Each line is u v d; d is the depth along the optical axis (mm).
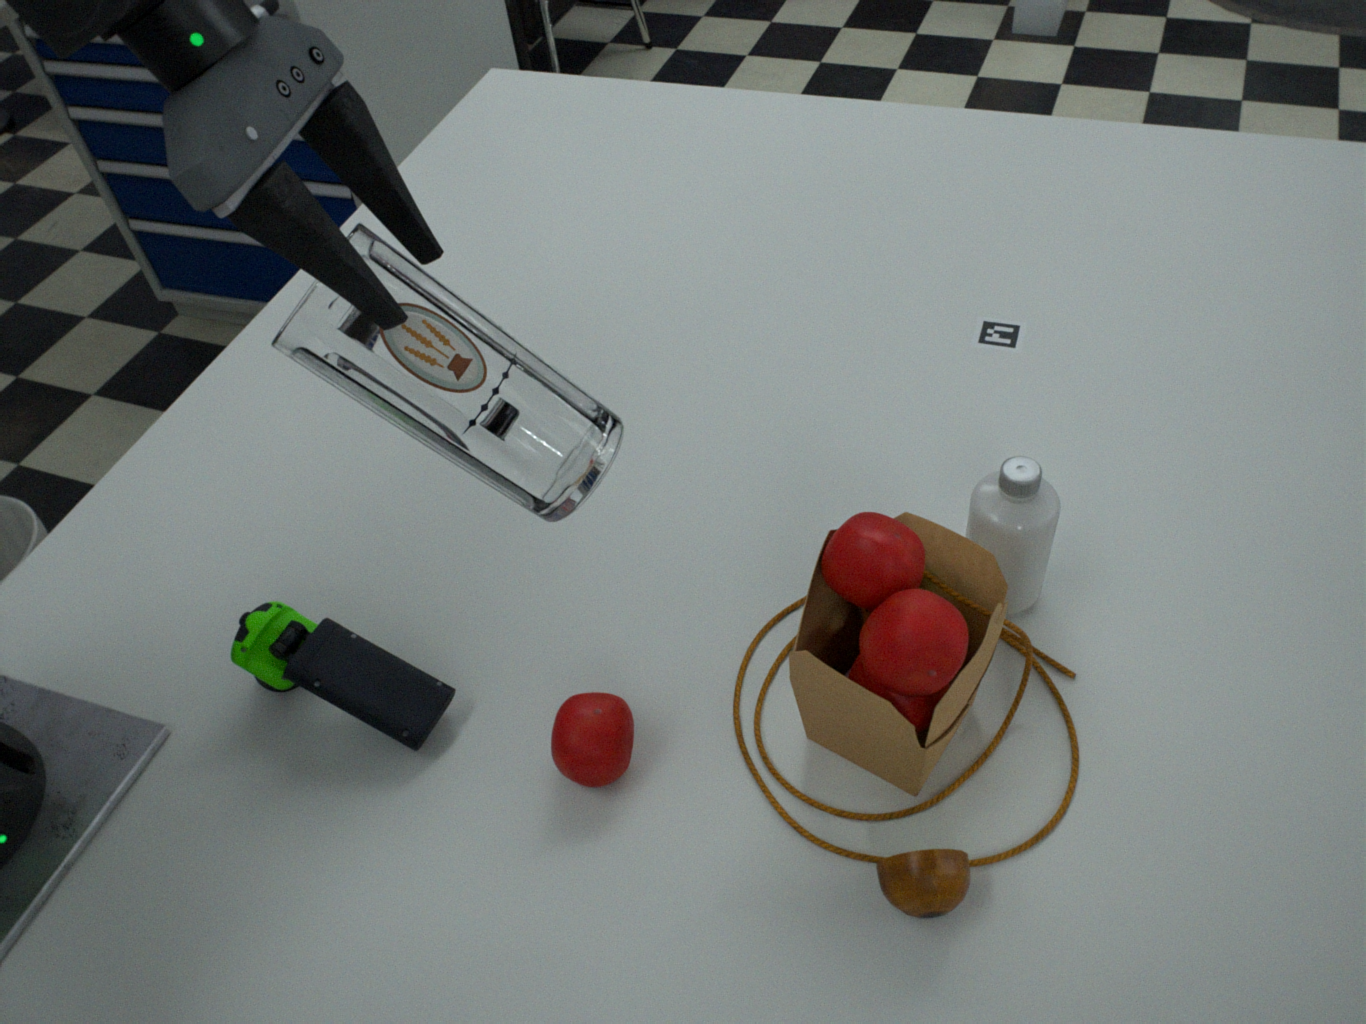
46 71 2250
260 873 749
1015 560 782
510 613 882
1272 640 802
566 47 3563
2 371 2648
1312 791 722
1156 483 914
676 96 1436
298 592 916
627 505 950
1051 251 1140
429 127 2415
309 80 515
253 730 828
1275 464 916
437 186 1337
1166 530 880
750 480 957
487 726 812
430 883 733
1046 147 1275
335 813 775
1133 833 714
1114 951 665
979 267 1133
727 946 688
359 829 765
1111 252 1130
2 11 463
